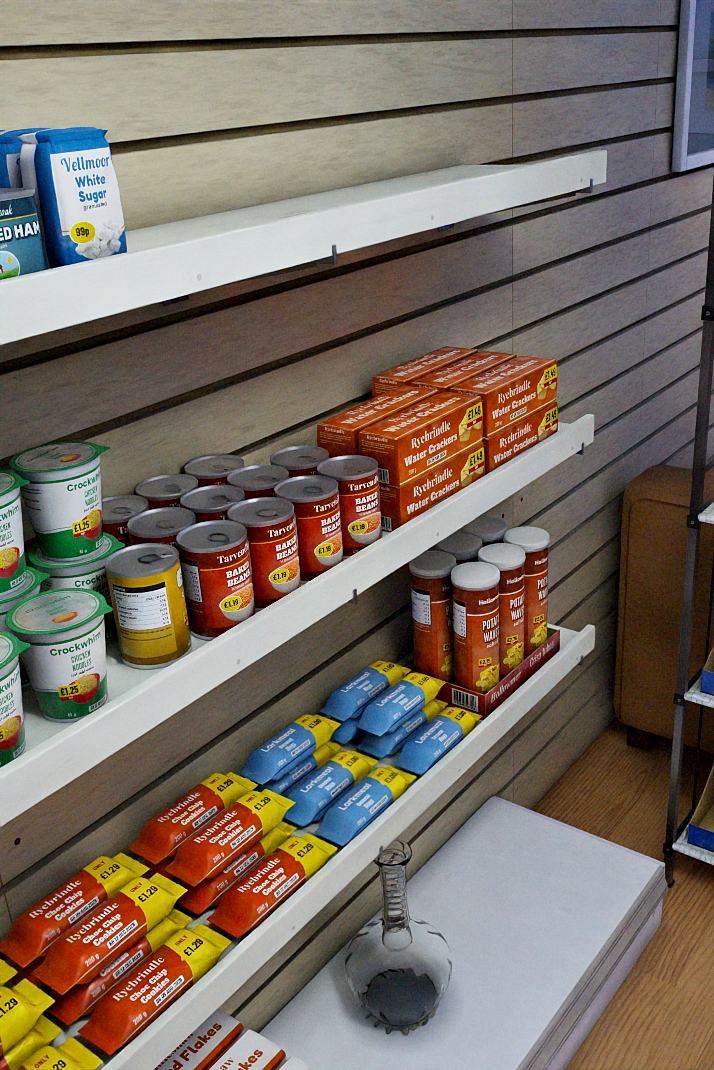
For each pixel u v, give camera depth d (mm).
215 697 1489
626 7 2034
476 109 1702
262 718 1585
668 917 2137
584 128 1999
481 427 1461
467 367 1588
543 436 1608
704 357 1759
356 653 1750
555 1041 1735
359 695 1617
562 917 1940
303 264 1134
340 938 1898
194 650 1122
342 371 1566
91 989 1173
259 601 1186
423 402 1440
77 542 1084
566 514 2287
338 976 1846
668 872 2201
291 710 1639
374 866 1942
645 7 2096
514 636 1709
